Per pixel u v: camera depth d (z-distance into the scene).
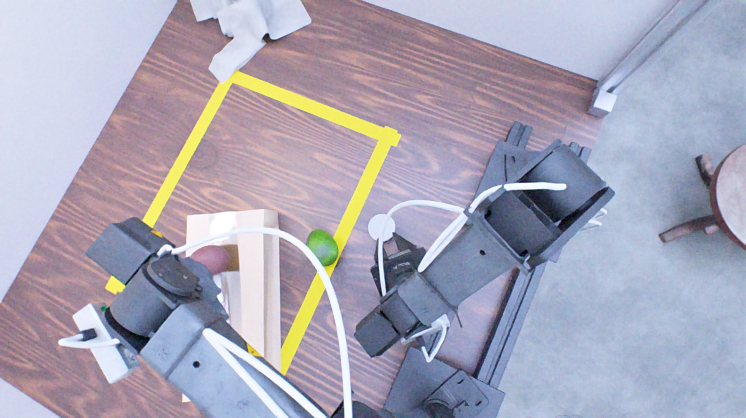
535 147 0.844
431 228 0.835
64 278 0.906
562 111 0.853
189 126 0.947
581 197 0.380
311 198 0.877
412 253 0.678
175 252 0.429
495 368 0.732
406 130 0.884
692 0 0.550
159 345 0.352
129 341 0.355
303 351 0.814
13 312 0.903
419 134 0.878
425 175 0.859
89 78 0.891
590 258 1.490
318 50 0.948
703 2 0.555
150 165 0.938
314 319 0.824
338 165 0.885
